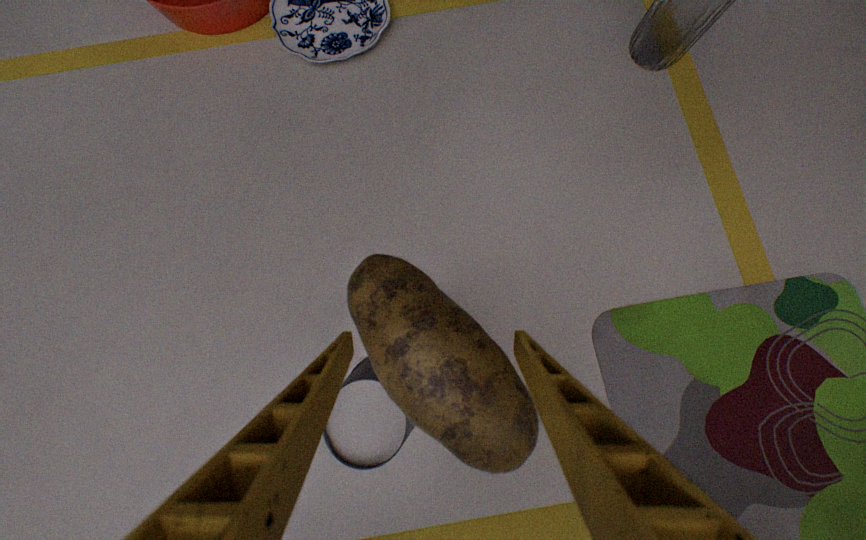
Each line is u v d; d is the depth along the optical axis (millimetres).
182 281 370
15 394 351
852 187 370
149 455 337
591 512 73
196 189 390
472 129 396
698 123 389
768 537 308
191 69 422
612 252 363
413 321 124
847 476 315
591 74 405
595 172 381
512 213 375
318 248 373
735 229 364
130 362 355
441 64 414
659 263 360
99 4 445
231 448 77
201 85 417
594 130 391
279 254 373
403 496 323
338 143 397
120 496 330
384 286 133
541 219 373
